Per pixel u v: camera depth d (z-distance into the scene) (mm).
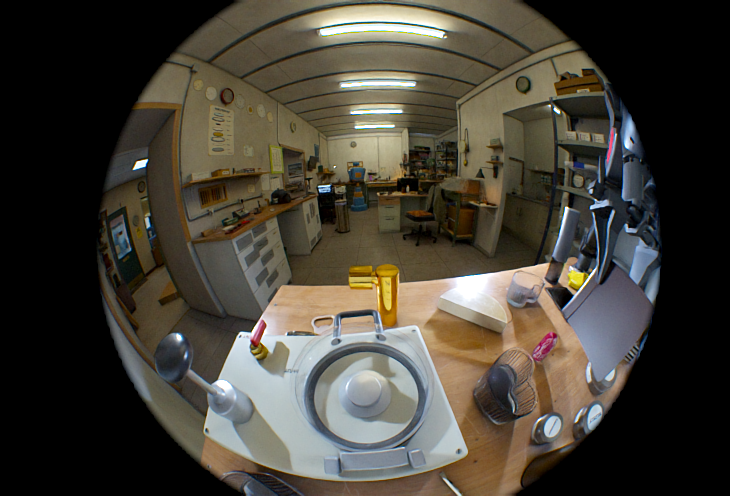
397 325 272
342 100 2427
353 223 4012
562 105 407
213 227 1134
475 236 2536
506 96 1116
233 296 1095
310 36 644
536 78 558
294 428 71
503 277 369
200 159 825
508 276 370
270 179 2169
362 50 1031
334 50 968
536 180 2405
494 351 193
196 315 1060
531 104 830
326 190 3690
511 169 2733
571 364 101
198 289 996
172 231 732
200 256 920
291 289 367
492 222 2049
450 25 486
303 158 3399
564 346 139
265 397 91
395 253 2461
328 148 5323
